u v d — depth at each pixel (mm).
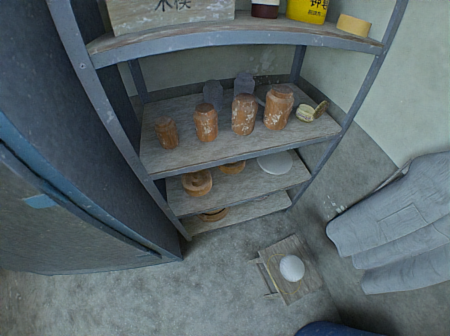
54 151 231
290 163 984
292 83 910
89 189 321
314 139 628
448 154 247
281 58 798
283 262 703
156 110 737
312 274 672
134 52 255
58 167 236
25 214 243
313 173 935
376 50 360
